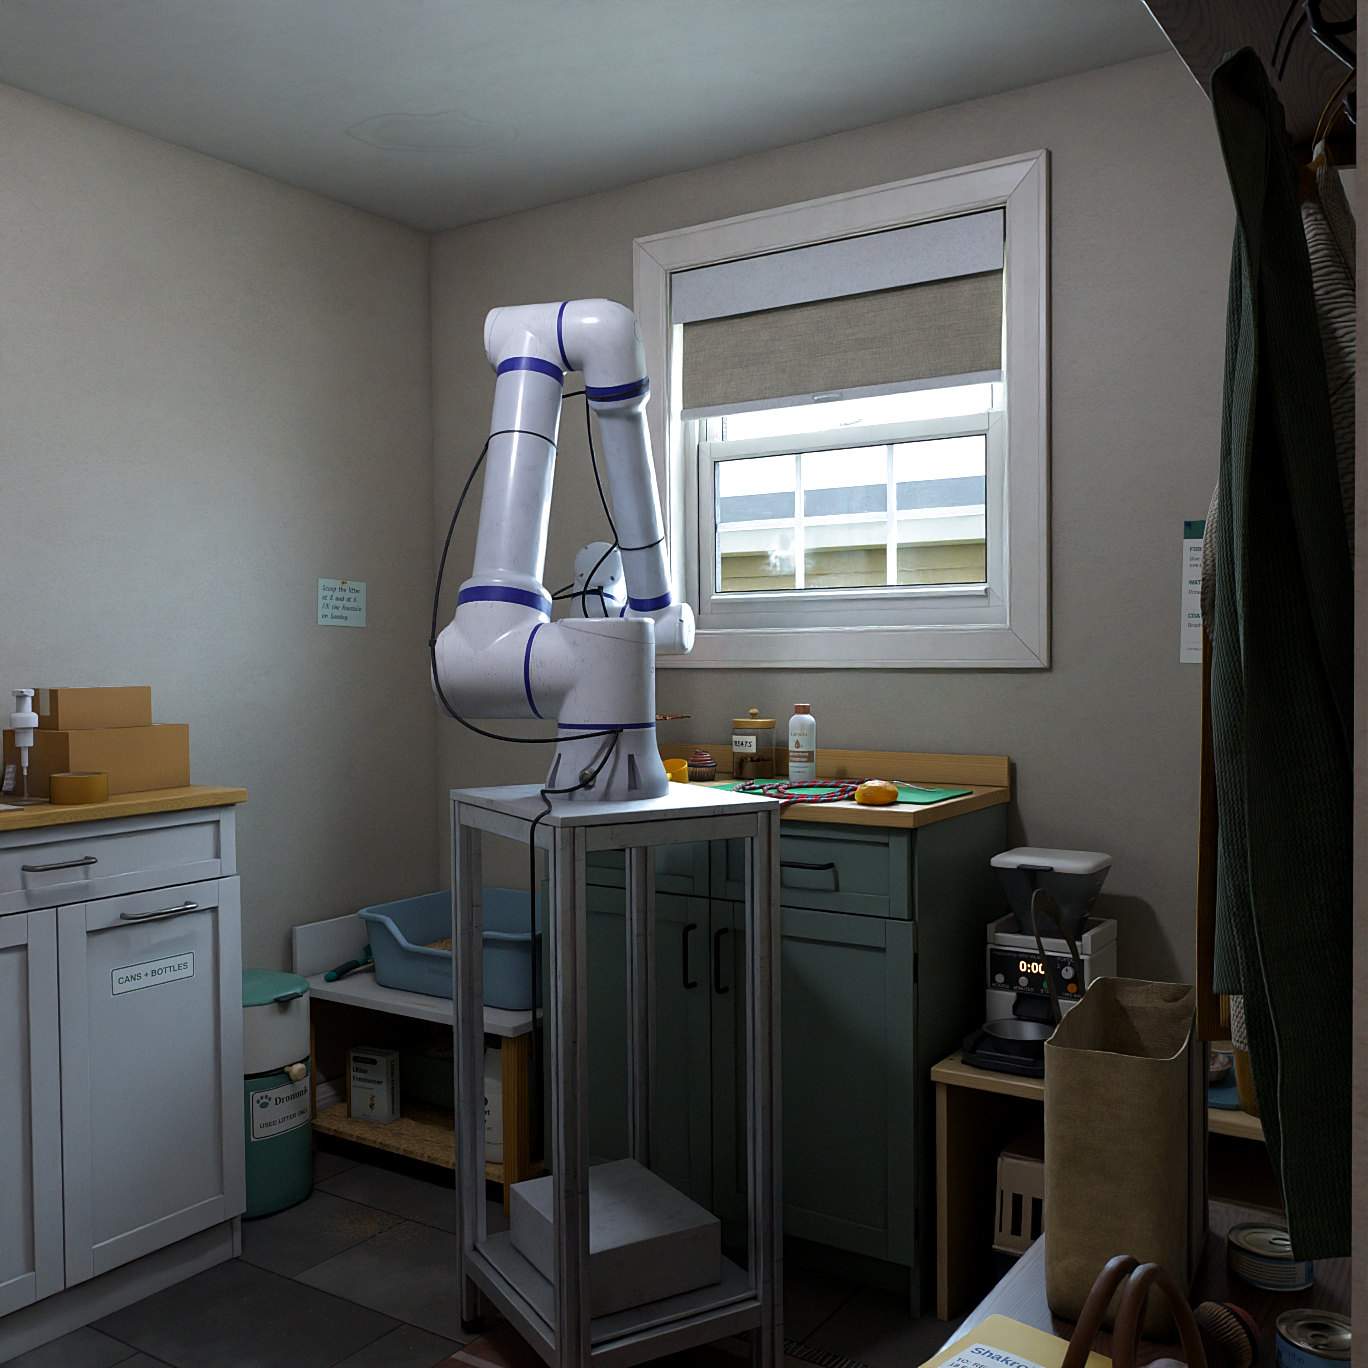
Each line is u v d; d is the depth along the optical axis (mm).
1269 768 879
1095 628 2539
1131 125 2477
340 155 2910
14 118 2545
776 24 2318
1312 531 878
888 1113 2296
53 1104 2223
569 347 2292
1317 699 874
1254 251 856
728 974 2469
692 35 2357
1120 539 2509
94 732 2398
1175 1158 1303
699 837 1989
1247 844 862
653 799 2077
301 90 2572
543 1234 2128
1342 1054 871
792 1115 2411
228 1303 2373
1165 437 2458
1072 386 2551
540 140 2836
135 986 2357
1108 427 2515
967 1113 2352
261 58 2432
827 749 2834
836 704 2850
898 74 2525
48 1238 2217
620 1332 1959
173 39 2354
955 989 2416
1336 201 1044
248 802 3006
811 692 2882
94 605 2690
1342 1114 871
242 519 2987
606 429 2369
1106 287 2510
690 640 2571
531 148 2880
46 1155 2213
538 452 2257
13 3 2218
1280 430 876
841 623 2911
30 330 2574
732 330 3002
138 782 2479
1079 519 2550
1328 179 1042
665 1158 2570
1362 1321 640
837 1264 2449
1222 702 951
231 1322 2305
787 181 2881
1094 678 2543
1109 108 2498
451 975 2875
